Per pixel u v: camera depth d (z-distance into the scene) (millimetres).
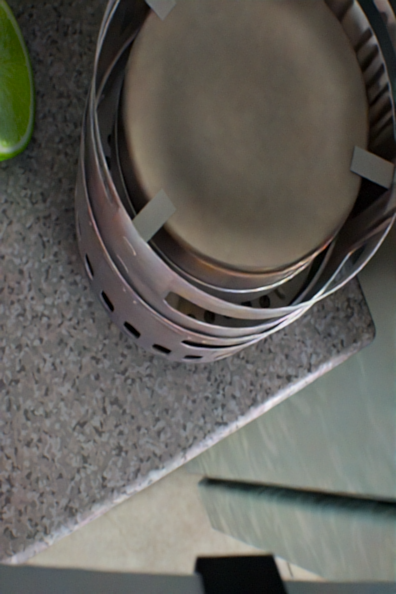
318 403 494
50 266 306
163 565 1089
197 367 312
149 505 1095
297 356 319
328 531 559
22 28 314
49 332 303
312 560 623
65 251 308
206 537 1104
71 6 318
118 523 1085
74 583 84
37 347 302
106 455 302
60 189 310
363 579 520
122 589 83
